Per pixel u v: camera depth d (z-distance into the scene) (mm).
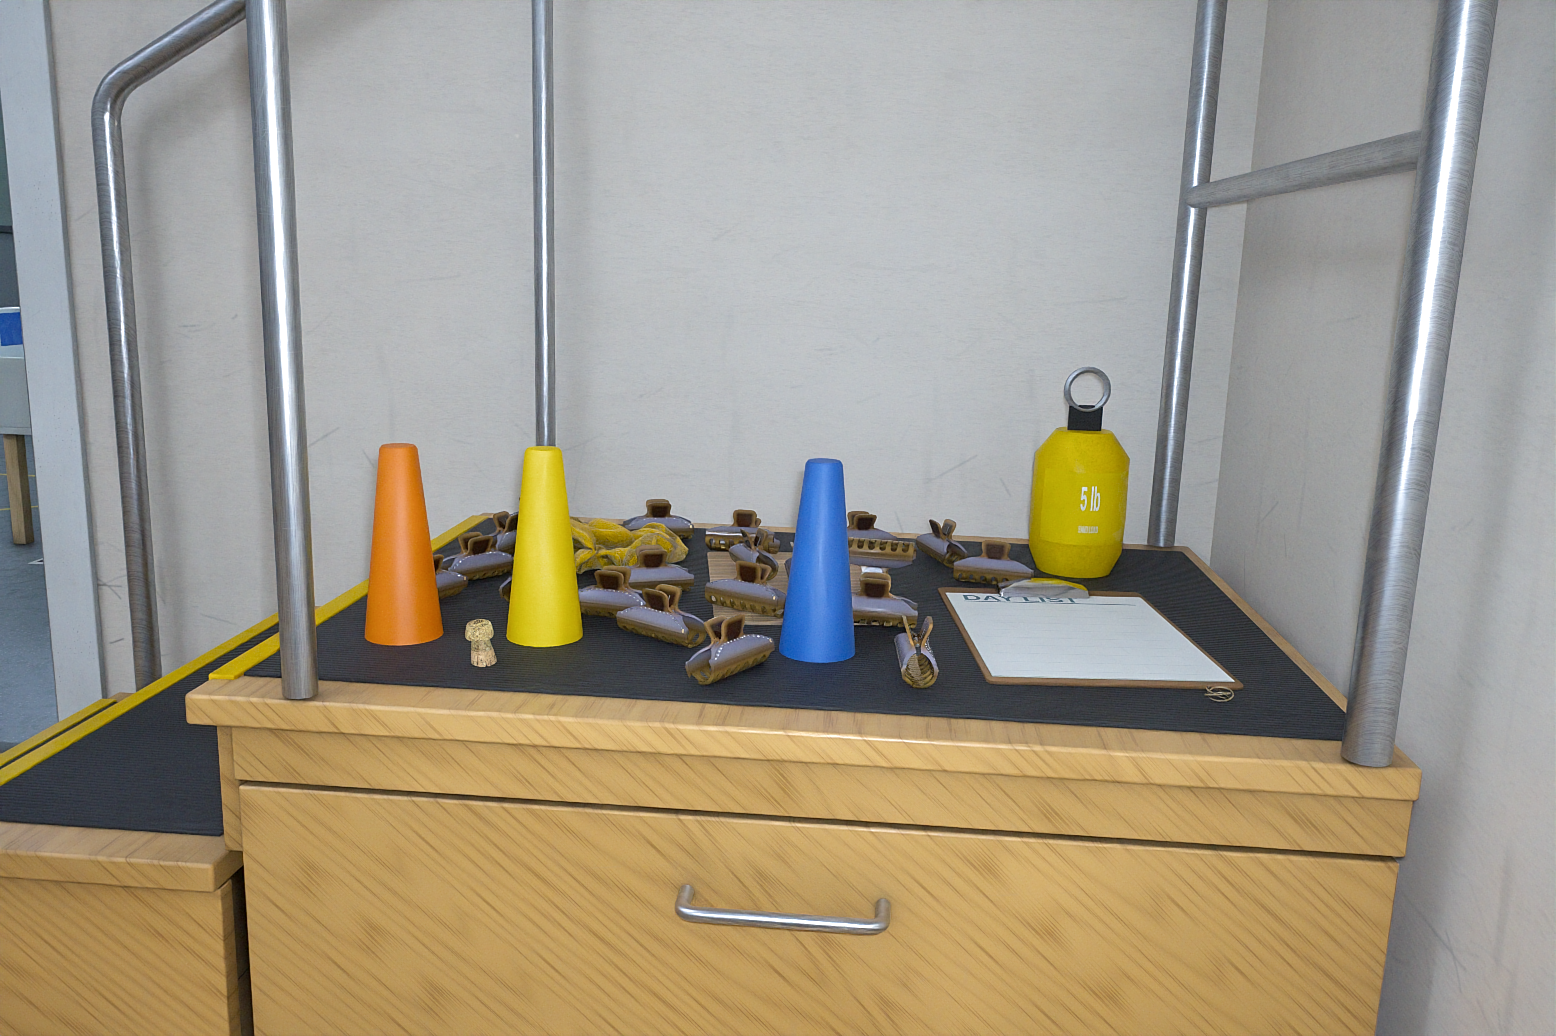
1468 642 963
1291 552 1384
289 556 977
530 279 1722
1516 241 918
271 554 1837
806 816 998
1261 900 978
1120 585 1444
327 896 1048
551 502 1143
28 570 3071
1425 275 862
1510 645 899
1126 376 1680
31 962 1088
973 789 982
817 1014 1031
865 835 995
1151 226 1638
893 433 1722
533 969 1045
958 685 1083
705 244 1692
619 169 1682
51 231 1752
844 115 1643
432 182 1707
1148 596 1399
